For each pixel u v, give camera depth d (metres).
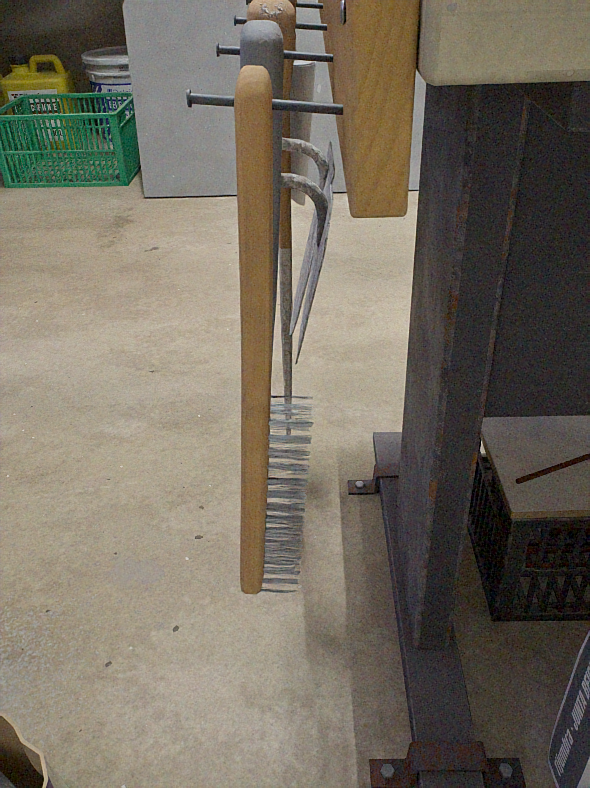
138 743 0.736
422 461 0.678
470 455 0.614
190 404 1.236
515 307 0.553
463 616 0.853
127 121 2.224
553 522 0.749
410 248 1.760
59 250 1.821
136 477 1.082
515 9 0.193
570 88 0.264
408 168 0.229
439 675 0.748
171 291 1.605
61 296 1.602
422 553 0.692
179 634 0.845
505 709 0.754
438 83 0.205
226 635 0.842
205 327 1.462
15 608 0.884
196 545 0.962
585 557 0.923
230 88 1.990
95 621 0.864
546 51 0.199
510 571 0.794
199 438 1.156
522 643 0.820
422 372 0.666
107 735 0.744
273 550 0.426
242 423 0.340
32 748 0.478
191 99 0.267
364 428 1.164
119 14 2.740
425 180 0.626
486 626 0.840
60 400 1.259
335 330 1.434
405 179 0.231
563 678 0.781
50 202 2.127
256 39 0.341
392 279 1.619
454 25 0.196
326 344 1.390
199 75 1.978
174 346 1.402
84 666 0.813
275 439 0.350
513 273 0.536
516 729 0.735
